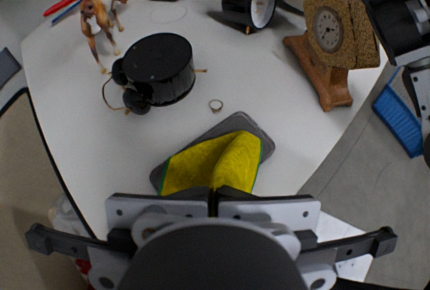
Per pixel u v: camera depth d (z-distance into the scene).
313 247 0.078
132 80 0.272
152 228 0.067
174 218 0.070
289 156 0.287
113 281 0.060
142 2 0.445
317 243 0.082
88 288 0.796
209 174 0.264
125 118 0.314
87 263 0.846
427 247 0.917
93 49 0.308
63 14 0.460
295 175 0.276
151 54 0.288
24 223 0.739
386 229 0.079
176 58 0.283
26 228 0.729
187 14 0.413
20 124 0.603
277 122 0.308
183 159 0.267
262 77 0.340
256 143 0.258
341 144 1.270
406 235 0.988
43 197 0.914
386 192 1.125
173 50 0.290
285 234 0.063
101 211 0.259
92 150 0.294
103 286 0.061
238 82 0.336
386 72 1.547
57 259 0.786
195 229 0.055
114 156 0.290
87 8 0.213
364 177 1.176
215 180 0.156
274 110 0.315
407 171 1.172
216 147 0.274
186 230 0.055
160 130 0.305
